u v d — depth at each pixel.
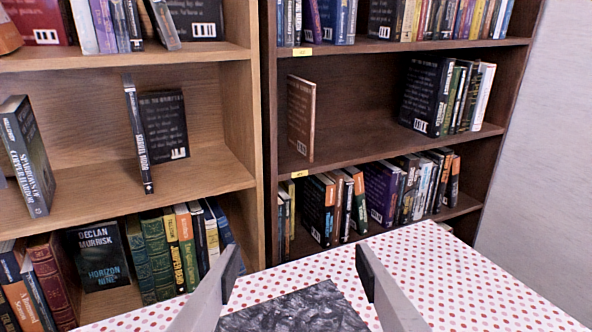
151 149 0.863
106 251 0.861
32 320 0.744
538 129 1.135
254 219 0.891
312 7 0.748
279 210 0.920
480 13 0.970
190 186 0.786
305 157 0.926
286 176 0.856
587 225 1.059
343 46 0.785
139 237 0.776
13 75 0.746
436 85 1.032
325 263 0.737
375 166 1.148
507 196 1.274
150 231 0.779
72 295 0.796
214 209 0.897
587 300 1.097
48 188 0.706
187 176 0.830
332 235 1.068
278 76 1.019
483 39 1.001
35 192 0.646
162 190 0.767
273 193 0.858
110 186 0.780
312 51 0.756
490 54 1.194
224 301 0.130
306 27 0.798
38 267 0.698
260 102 0.747
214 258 0.888
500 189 1.294
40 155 0.696
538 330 0.594
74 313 0.782
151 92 0.834
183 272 0.873
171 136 0.880
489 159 1.270
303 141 0.918
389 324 0.108
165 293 0.862
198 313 0.102
